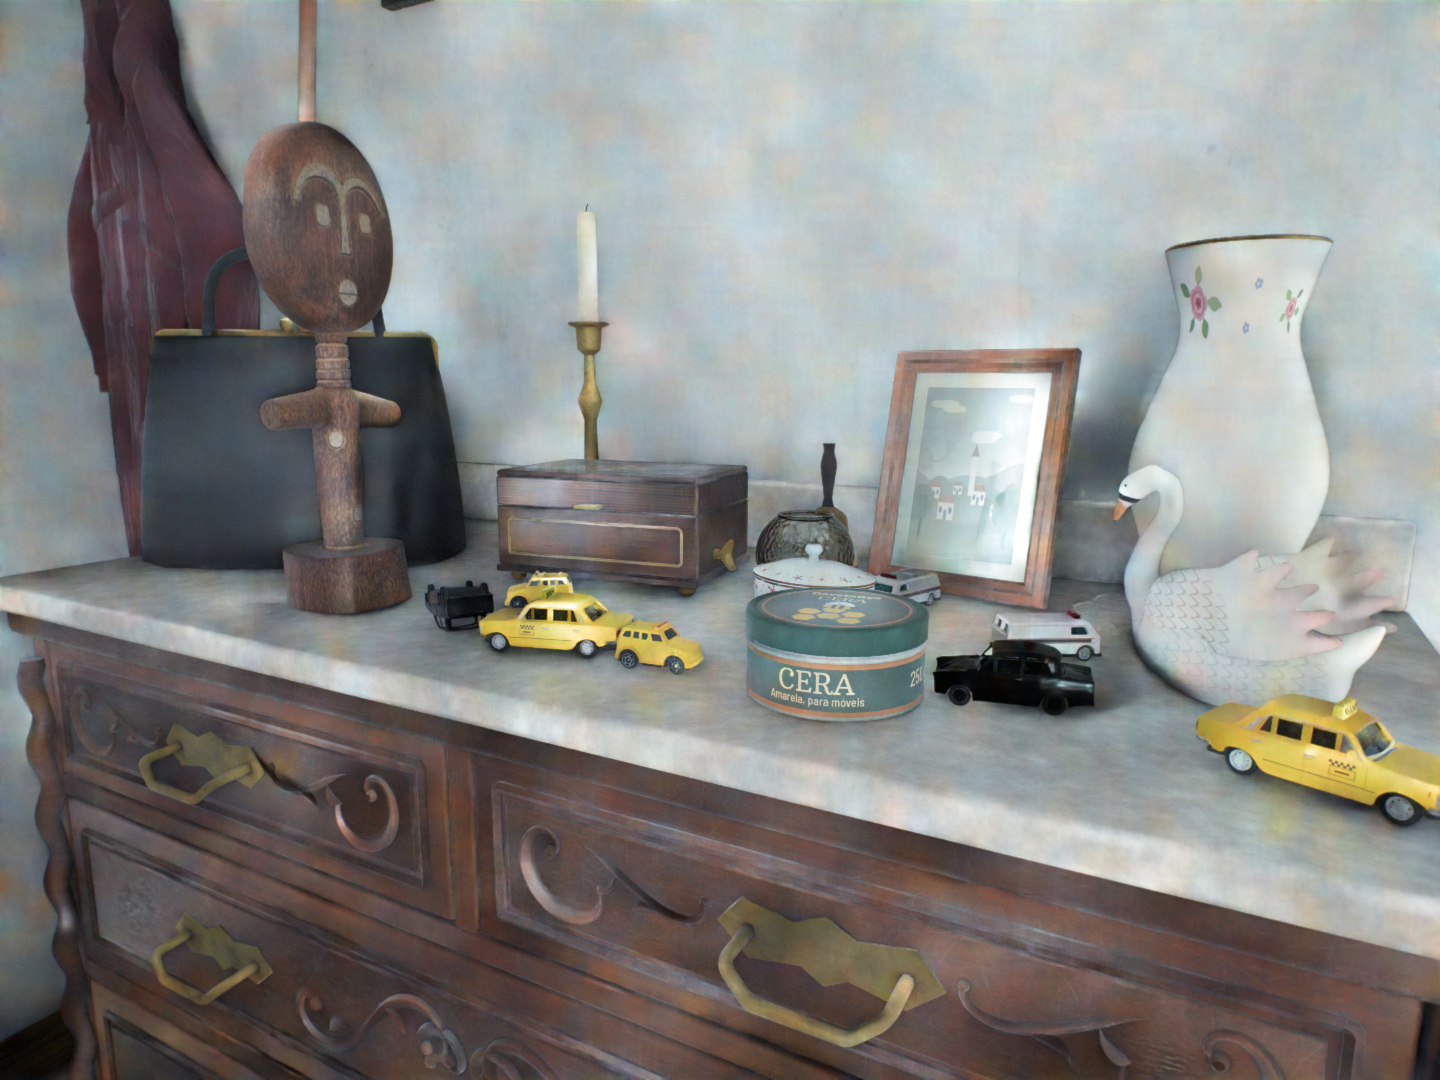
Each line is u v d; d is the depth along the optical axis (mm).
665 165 988
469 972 593
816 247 920
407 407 843
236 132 1311
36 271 1363
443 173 1138
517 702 499
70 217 1332
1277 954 347
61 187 1382
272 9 1240
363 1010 649
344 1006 659
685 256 992
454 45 1101
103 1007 846
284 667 590
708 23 940
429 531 849
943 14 830
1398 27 678
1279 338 597
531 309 1103
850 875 447
